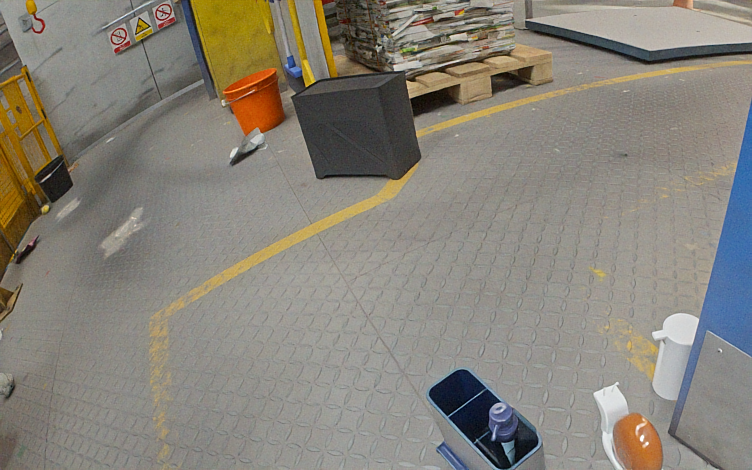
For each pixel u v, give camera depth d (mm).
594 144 1492
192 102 2496
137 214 1405
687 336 750
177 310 1015
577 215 1215
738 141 1567
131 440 770
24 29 1200
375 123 1197
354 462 770
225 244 1188
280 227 1221
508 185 1313
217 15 1571
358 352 920
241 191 1395
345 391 860
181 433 788
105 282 1127
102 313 1028
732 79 2084
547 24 2486
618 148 1476
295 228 1211
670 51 2151
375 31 1547
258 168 1504
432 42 1562
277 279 1070
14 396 825
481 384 680
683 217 1224
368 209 1252
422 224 1194
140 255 1202
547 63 1845
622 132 1563
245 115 1642
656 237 1162
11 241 1367
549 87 1878
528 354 920
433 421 825
